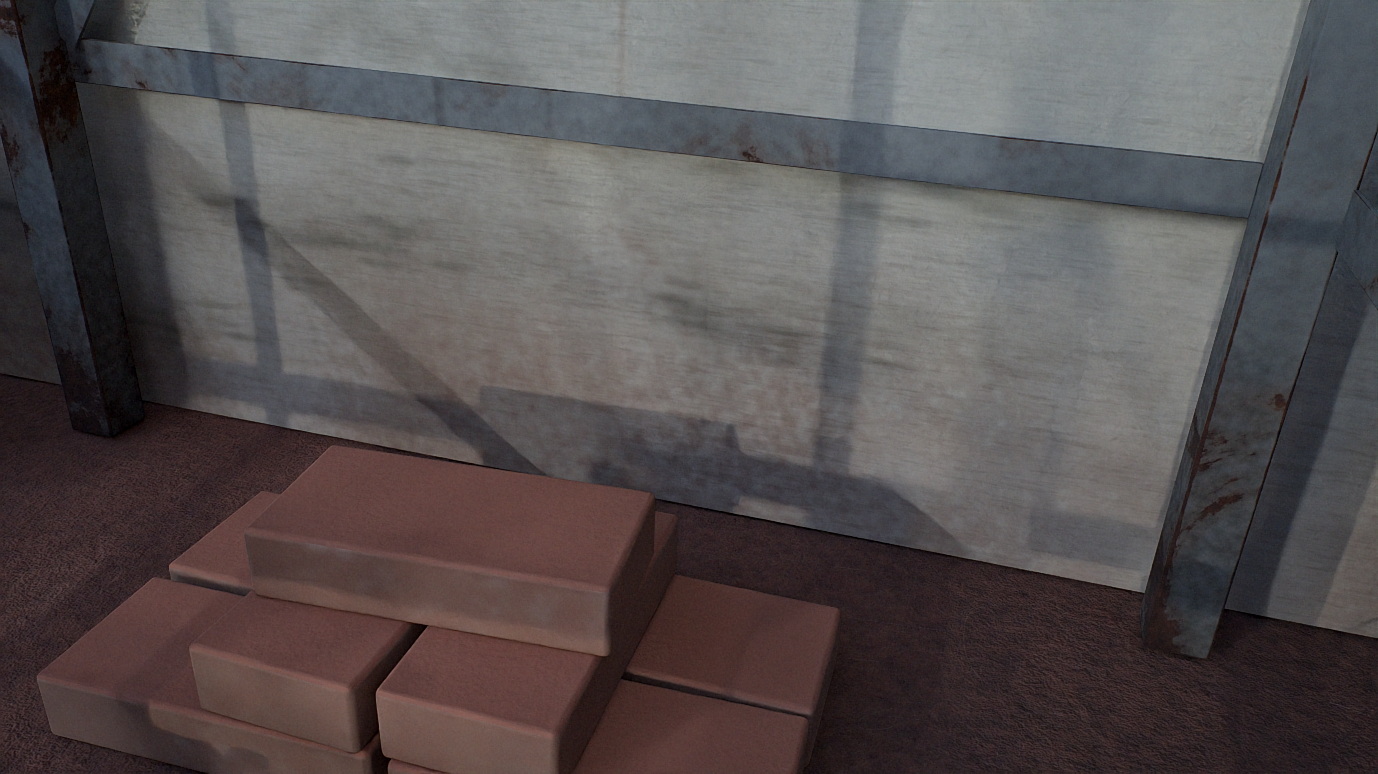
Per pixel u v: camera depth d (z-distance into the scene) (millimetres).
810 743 771
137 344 1190
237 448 1147
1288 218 745
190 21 1006
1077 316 893
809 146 861
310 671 691
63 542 992
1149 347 888
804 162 867
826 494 1030
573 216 981
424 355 1091
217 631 721
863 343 955
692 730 735
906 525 1020
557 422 1080
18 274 1195
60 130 1023
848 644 909
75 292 1076
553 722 660
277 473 1108
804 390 990
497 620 715
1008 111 842
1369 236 681
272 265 1096
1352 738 838
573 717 676
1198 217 836
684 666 790
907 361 951
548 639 713
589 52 914
